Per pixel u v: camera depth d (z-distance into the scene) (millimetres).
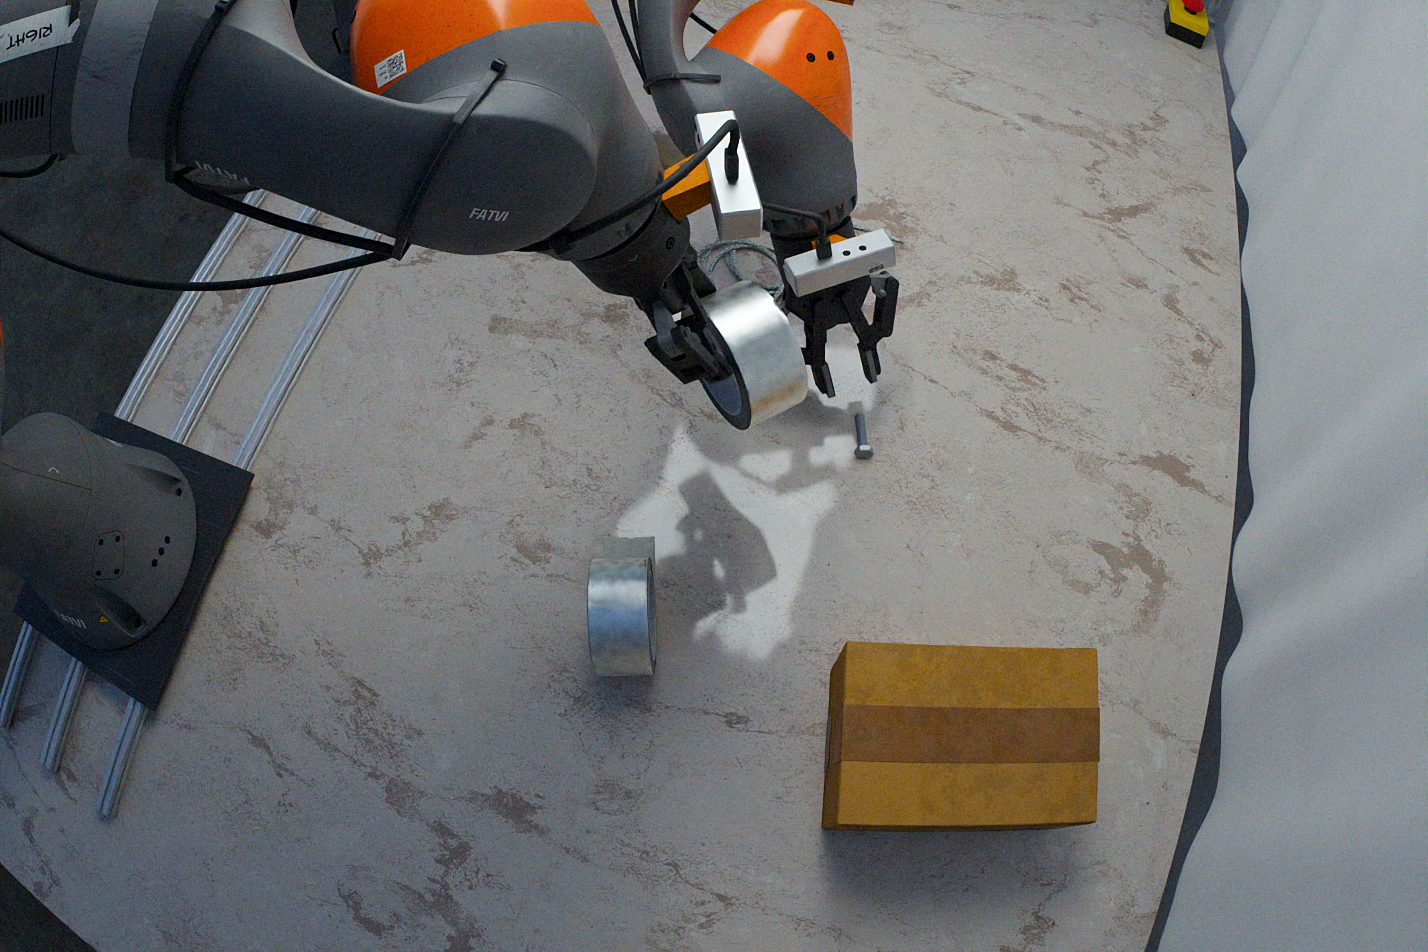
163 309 2139
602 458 922
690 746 811
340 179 357
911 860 763
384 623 862
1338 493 649
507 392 955
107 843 768
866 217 1031
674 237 544
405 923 749
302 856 773
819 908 750
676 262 555
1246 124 1080
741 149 519
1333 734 572
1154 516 879
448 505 908
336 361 980
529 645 851
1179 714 798
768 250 1008
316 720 825
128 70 293
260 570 887
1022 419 925
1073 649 711
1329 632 611
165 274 2188
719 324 644
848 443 920
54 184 2416
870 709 700
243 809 789
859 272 735
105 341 2115
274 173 354
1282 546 747
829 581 866
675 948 740
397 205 375
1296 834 555
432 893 761
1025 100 1112
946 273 998
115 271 2213
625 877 766
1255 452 883
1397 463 554
